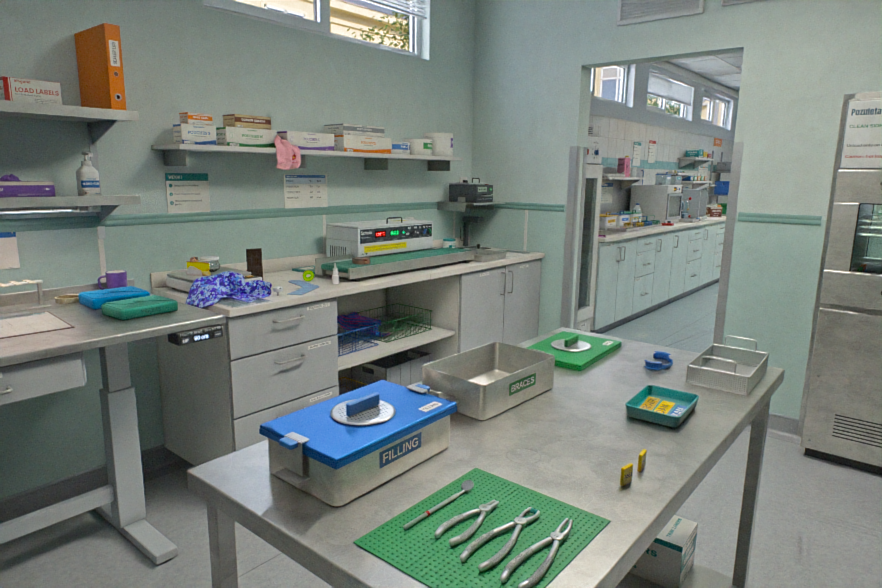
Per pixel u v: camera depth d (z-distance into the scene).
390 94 3.736
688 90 7.817
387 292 3.902
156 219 2.718
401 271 3.296
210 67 2.824
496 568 0.812
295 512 0.945
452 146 3.920
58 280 2.452
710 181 8.240
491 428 1.267
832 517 2.533
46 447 2.501
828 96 3.001
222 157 2.931
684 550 1.763
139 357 2.750
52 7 2.310
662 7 3.431
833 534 2.412
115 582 2.082
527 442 1.202
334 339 2.795
